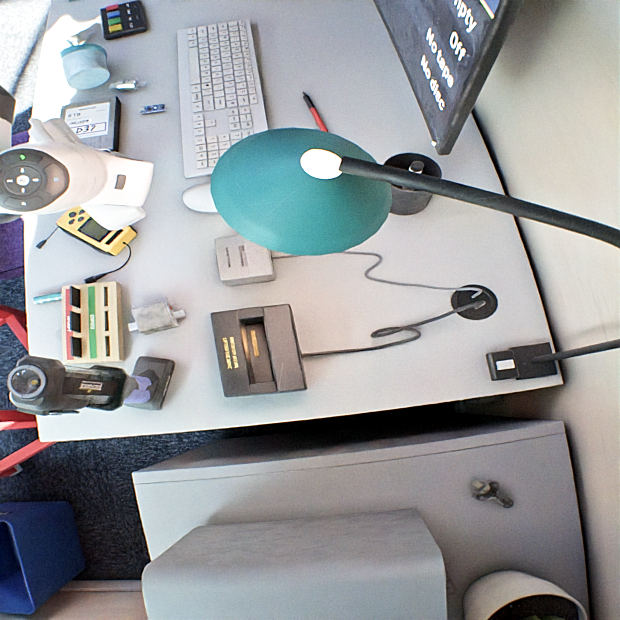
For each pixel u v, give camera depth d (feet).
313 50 2.933
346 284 2.567
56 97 2.905
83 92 2.905
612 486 2.114
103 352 2.441
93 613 3.584
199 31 2.937
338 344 2.498
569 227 0.889
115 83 2.849
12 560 4.409
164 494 2.437
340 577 1.557
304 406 2.433
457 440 2.470
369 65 2.894
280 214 1.031
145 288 2.587
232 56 2.876
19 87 5.815
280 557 1.718
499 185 2.680
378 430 3.703
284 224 1.043
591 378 2.237
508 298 2.532
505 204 0.902
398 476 2.436
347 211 1.051
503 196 0.905
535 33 1.918
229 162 1.064
